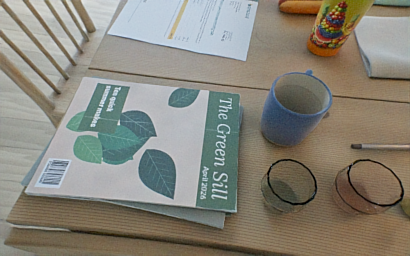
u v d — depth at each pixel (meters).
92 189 0.367
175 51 0.551
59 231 0.377
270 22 0.613
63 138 0.409
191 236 0.356
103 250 0.365
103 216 0.366
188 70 0.523
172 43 0.560
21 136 1.284
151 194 0.366
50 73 1.503
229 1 0.647
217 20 0.608
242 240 0.355
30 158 1.225
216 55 0.549
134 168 0.386
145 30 0.579
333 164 0.421
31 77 1.481
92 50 0.964
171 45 0.557
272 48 0.566
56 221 0.362
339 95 0.500
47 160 0.389
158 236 0.362
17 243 0.369
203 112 0.445
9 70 0.682
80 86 0.465
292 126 0.377
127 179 0.376
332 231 0.367
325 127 0.459
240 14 0.621
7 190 1.147
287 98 0.445
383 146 0.427
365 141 0.446
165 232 0.357
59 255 0.431
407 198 0.385
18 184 1.161
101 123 0.426
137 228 0.359
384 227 0.374
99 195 0.363
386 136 0.453
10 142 1.266
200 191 0.370
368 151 0.436
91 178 0.376
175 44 0.559
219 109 0.450
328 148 0.437
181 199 0.363
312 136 0.448
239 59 0.543
